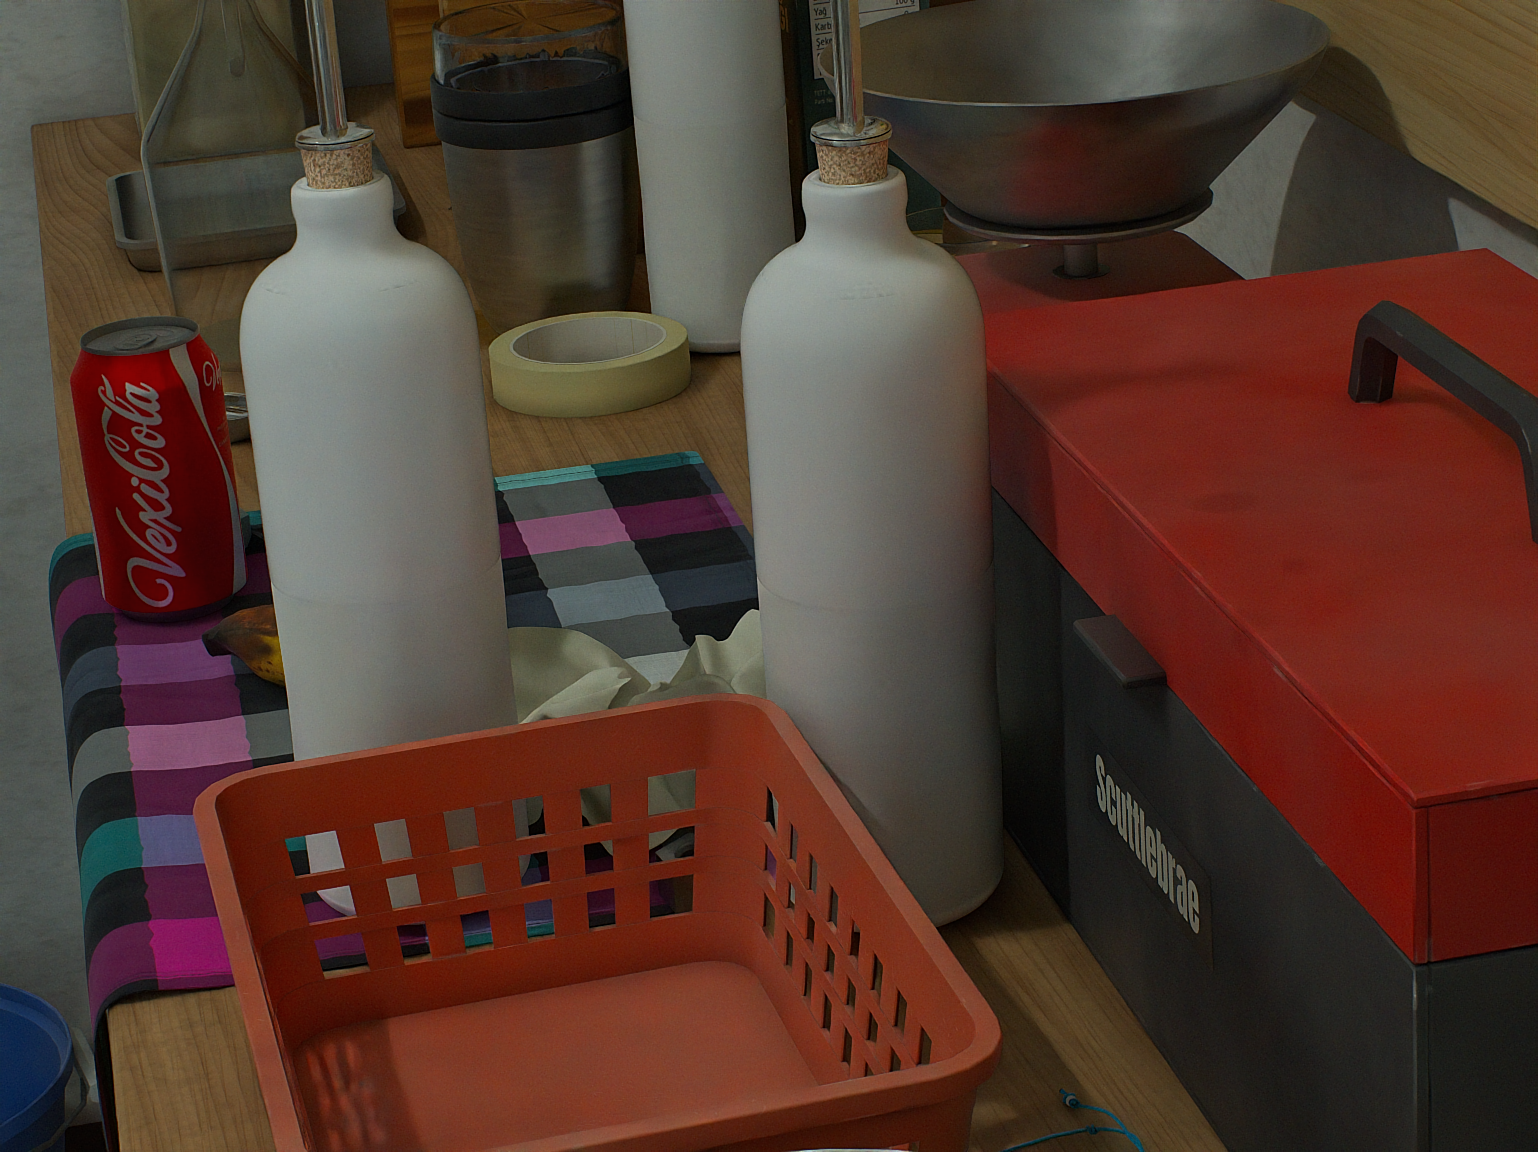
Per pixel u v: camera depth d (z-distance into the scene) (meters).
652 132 1.735
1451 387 1.005
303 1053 1.097
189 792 1.300
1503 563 0.949
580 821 1.118
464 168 1.775
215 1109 1.075
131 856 1.244
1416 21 1.313
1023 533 1.137
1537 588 0.930
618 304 1.816
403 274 1.109
